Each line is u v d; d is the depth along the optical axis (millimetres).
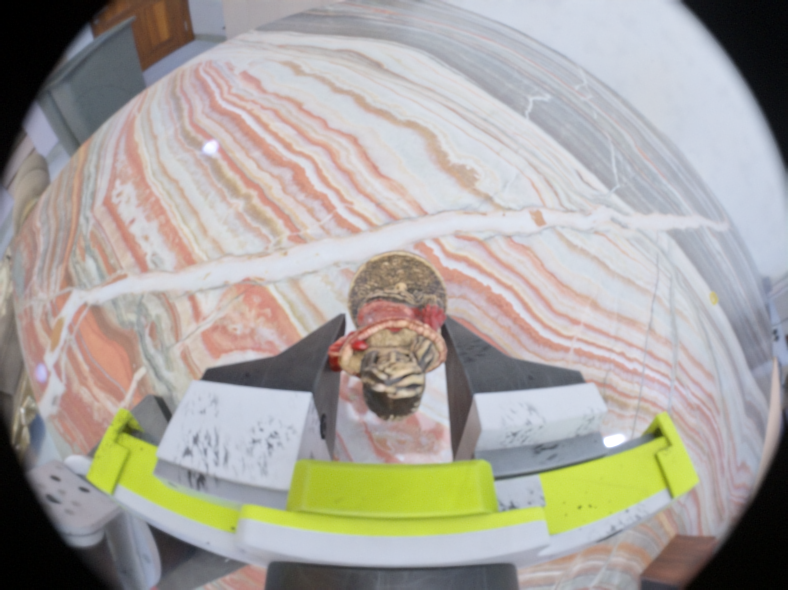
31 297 174
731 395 254
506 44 492
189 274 223
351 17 457
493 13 564
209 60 358
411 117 323
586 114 416
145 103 306
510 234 277
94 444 150
